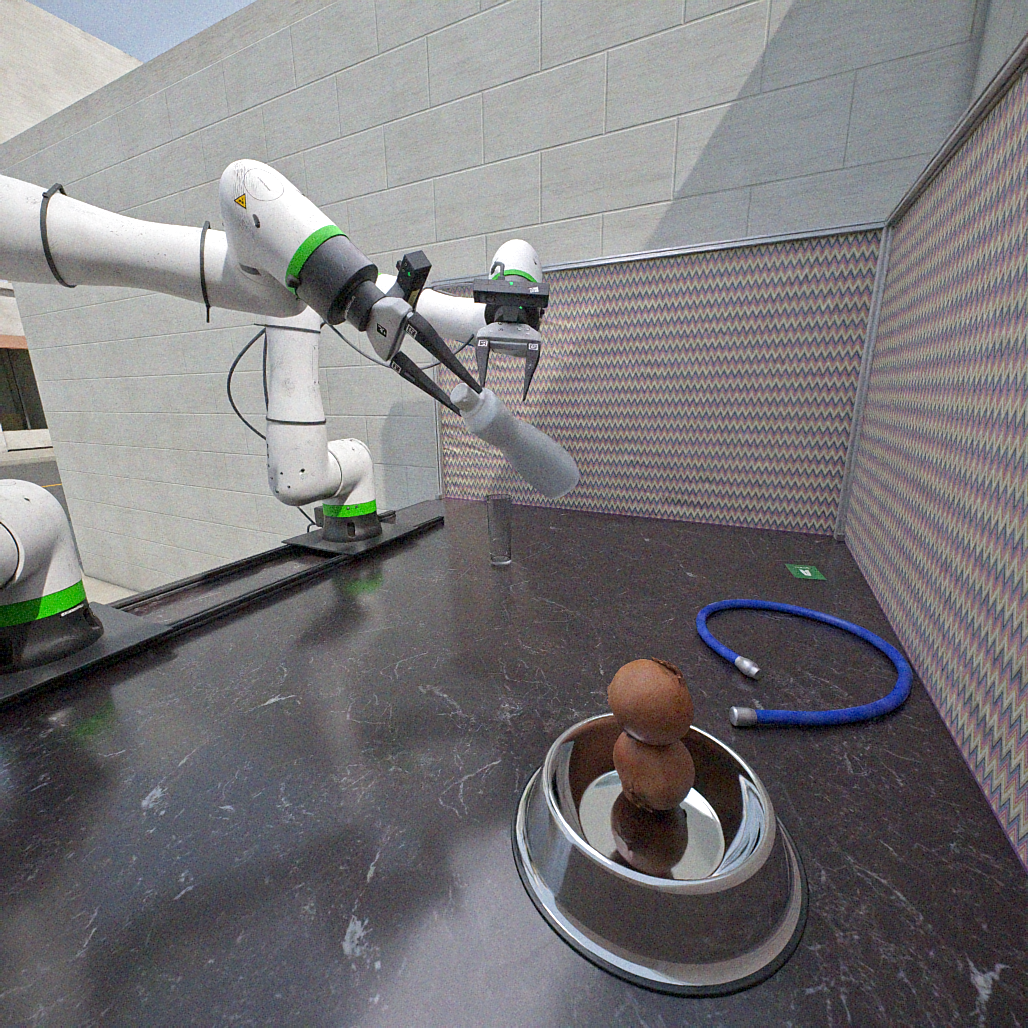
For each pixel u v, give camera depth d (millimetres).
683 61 1276
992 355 559
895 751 535
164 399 2677
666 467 1458
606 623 837
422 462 1968
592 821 442
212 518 2729
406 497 2049
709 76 1258
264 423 2348
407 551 1231
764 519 1370
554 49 1407
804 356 1241
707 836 425
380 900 385
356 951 350
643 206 1396
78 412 3139
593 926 353
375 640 790
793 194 1236
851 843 428
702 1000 319
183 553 2953
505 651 751
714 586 987
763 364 1285
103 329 2791
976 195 656
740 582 1006
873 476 1037
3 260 595
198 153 2138
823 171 1199
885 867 406
